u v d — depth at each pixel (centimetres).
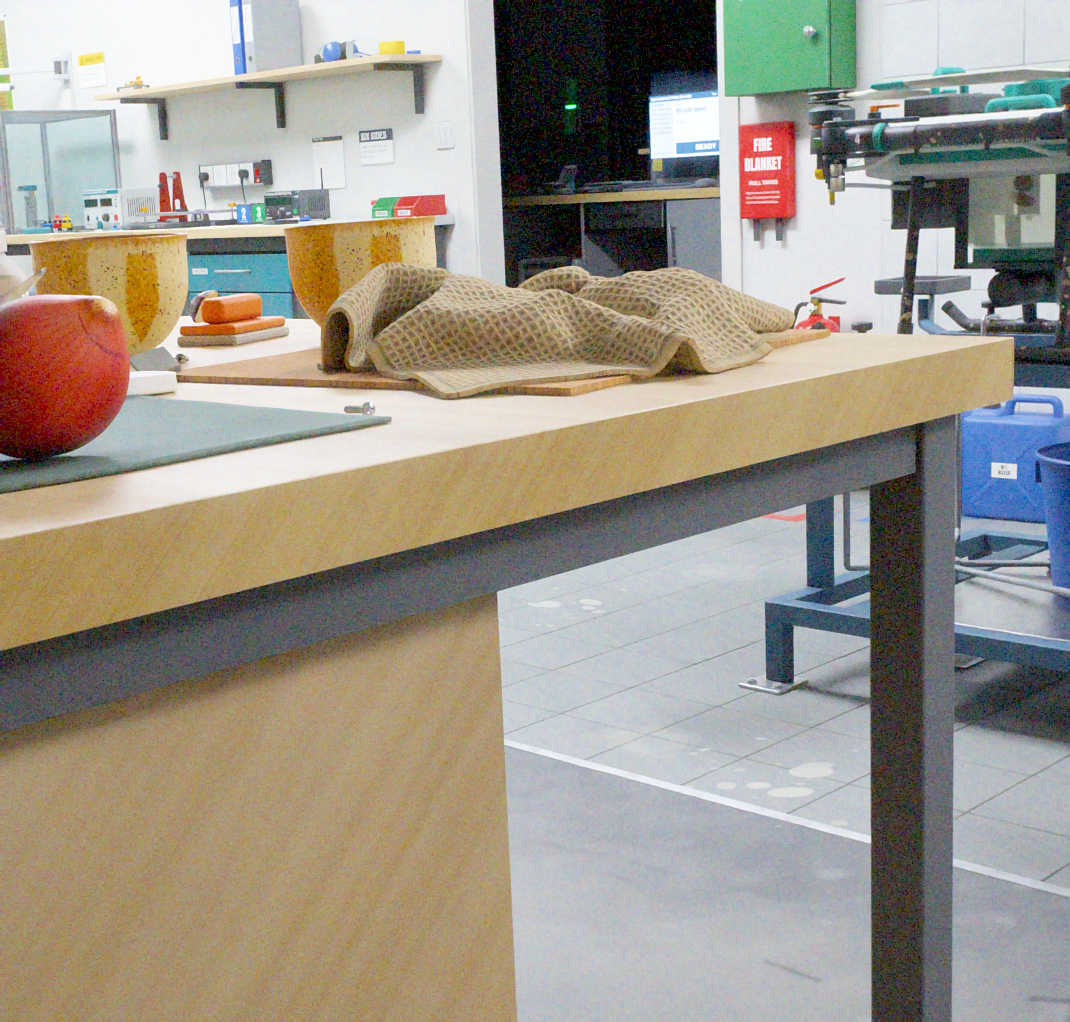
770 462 94.9
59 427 72.6
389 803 82.8
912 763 109.6
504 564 80.8
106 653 65.8
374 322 108.1
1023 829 248.3
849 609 313.1
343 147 658.2
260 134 693.0
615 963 212.9
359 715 80.8
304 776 78.8
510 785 278.1
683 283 102.1
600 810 264.9
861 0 488.6
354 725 80.7
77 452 77.1
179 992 75.1
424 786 84.3
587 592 406.1
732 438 87.2
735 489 92.9
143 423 86.1
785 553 435.9
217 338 132.2
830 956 211.6
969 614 303.9
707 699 318.0
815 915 223.4
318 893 80.2
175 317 123.5
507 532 80.7
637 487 82.4
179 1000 75.1
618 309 102.2
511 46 1009.5
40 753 68.9
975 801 260.1
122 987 72.9
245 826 76.7
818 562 329.2
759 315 108.7
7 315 72.4
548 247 805.4
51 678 64.2
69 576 60.8
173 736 73.4
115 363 73.3
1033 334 340.3
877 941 114.0
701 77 916.7
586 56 970.0
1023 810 255.5
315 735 79.0
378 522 70.9
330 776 79.9
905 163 303.8
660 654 349.8
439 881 85.8
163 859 73.7
